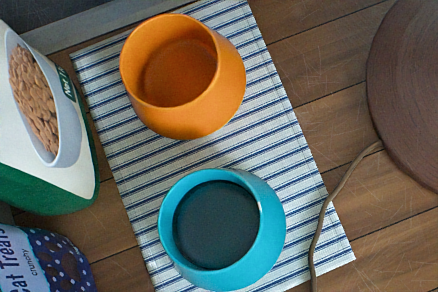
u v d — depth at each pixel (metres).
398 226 0.481
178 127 0.473
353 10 0.511
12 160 0.372
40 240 0.423
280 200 0.483
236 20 0.508
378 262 0.477
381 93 0.474
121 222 0.482
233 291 0.472
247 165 0.488
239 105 0.494
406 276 0.475
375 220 0.482
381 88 0.474
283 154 0.489
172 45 0.495
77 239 0.480
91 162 0.475
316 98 0.498
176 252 0.446
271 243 0.456
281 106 0.496
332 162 0.490
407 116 0.464
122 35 0.506
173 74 0.493
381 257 0.477
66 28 0.505
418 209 0.483
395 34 0.479
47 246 0.427
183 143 0.491
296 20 0.510
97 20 0.507
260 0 0.512
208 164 0.488
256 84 0.499
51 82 0.445
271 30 0.508
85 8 0.512
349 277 0.475
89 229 0.481
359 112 0.496
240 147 0.490
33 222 0.482
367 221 0.482
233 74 0.478
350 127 0.494
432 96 0.460
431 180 0.467
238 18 0.508
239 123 0.494
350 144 0.492
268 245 0.453
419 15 0.477
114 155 0.489
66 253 0.445
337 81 0.501
